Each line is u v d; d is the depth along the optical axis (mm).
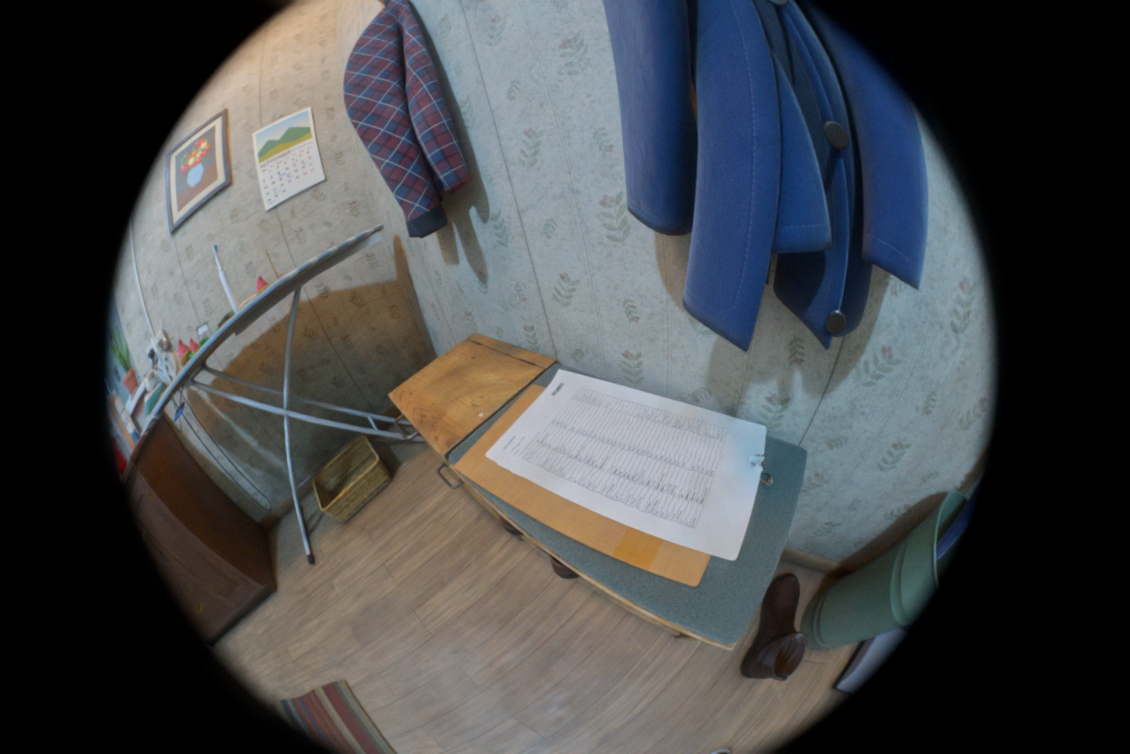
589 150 322
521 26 206
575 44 206
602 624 490
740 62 64
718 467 332
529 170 406
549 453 428
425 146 386
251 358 713
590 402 497
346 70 228
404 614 543
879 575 125
